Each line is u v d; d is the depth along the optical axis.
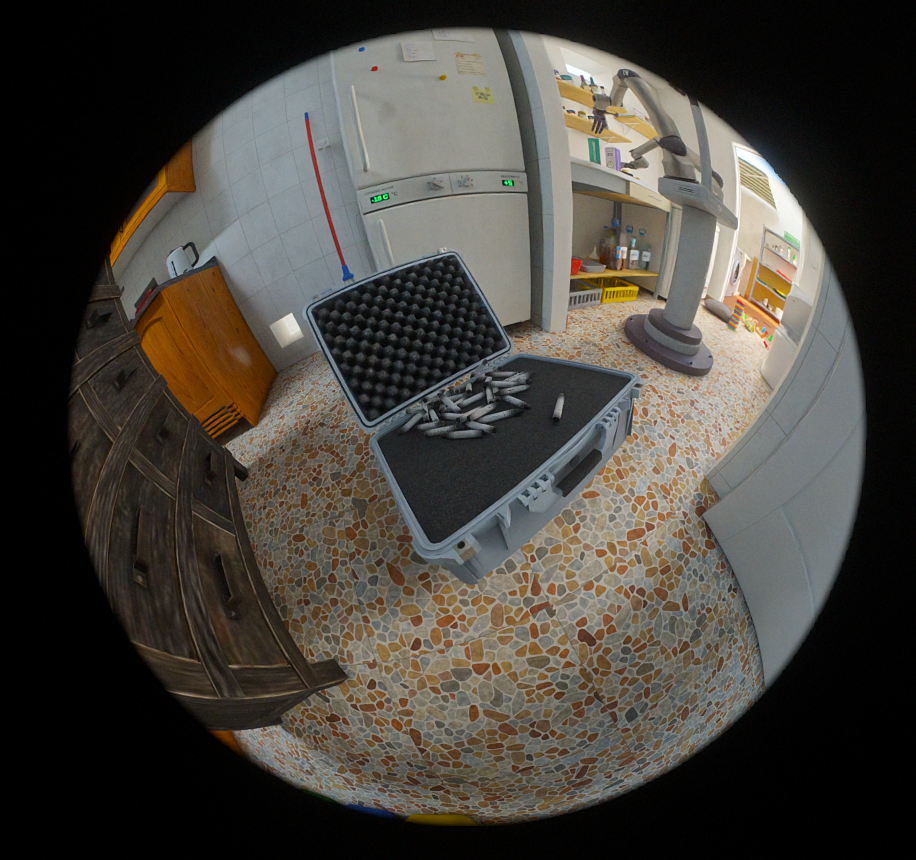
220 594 0.203
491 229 0.664
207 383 0.637
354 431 0.790
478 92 0.213
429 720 0.227
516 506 0.293
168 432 0.277
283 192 0.564
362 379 0.584
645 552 0.408
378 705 0.248
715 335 0.975
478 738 0.188
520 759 0.127
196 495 0.322
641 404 0.693
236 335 0.851
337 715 0.206
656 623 0.290
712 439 0.544
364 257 1.061
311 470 0.699
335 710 0.216
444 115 0.288
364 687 0.279
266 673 0.141
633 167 0.571
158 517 0.153
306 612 0.398
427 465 0.409
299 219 0.732
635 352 0.890
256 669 0.132
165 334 0.375
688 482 0.484
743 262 1.293
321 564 0.489
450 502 0.322
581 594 0.388
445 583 0.450
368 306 0.577
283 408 0.975
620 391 0.383
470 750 0.162
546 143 0.397
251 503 0.629
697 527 0.398
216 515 0.362
